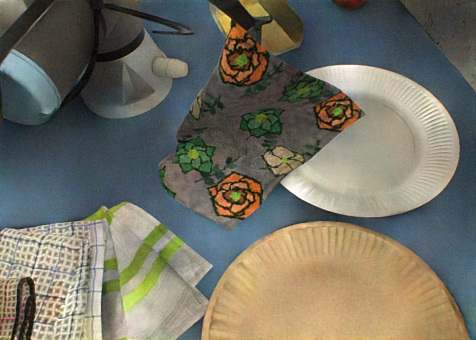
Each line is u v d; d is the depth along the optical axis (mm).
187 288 379
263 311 378
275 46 594
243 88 386
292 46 530
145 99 524
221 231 430
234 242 422
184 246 422
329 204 420
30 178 491
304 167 468
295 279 393
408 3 617
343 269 395
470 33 498
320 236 400
